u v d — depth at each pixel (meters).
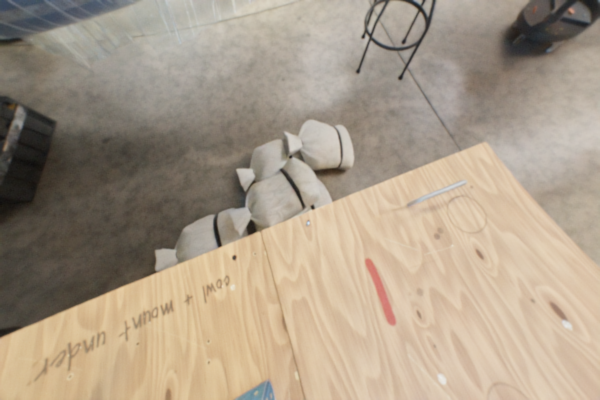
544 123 1.292
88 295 0.989
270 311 0.359
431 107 1.336
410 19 1.566
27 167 1.127
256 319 0.355
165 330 0.351
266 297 0.366
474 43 1.488
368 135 1.270
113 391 0.330
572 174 1.195
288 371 0.334
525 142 1.256
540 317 0.366
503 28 1.518
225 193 1.143
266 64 1.435
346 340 0.347
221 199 1.132
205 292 0.367
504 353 0.349
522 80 1.388
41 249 1.050
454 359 0.344
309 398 0.324
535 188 1.171
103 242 1.058
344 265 0.383
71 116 1.272
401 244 0.396
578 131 1.273
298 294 0.367
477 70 1.420
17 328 0.879
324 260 0.385
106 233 1.072
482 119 1.306
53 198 1.124
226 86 1.372
